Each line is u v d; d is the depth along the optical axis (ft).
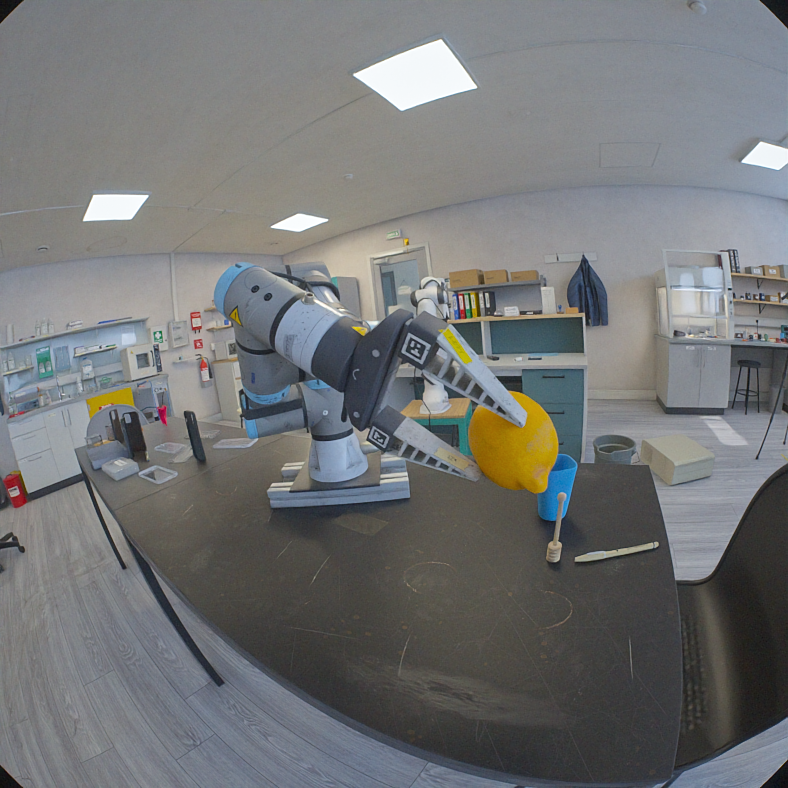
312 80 4.452
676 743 0.295
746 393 7.779
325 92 4.946
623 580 1.092
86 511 6.477
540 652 0.883
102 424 5.393
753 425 6.401
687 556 3.354
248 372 1.176
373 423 1.024
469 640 1.017
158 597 2.235
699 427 7.481
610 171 8.577
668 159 6.484
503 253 12.944
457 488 2.244
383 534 1.816
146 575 2.182
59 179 4.050
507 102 5.511
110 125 3.470
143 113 3.673
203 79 3.489
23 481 6.883
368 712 0.745
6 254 5.275
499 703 0.715
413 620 1.164
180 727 1.803
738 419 7.143
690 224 8.391
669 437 6.303
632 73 3.281
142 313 12.236
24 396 6.849
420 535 1.767
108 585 3.917
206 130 5.192
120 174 5.384
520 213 12.095
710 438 6.623
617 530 1.435
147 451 3.678
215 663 2.883
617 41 2.497
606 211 10.227
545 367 6.710
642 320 10.601
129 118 3.595
